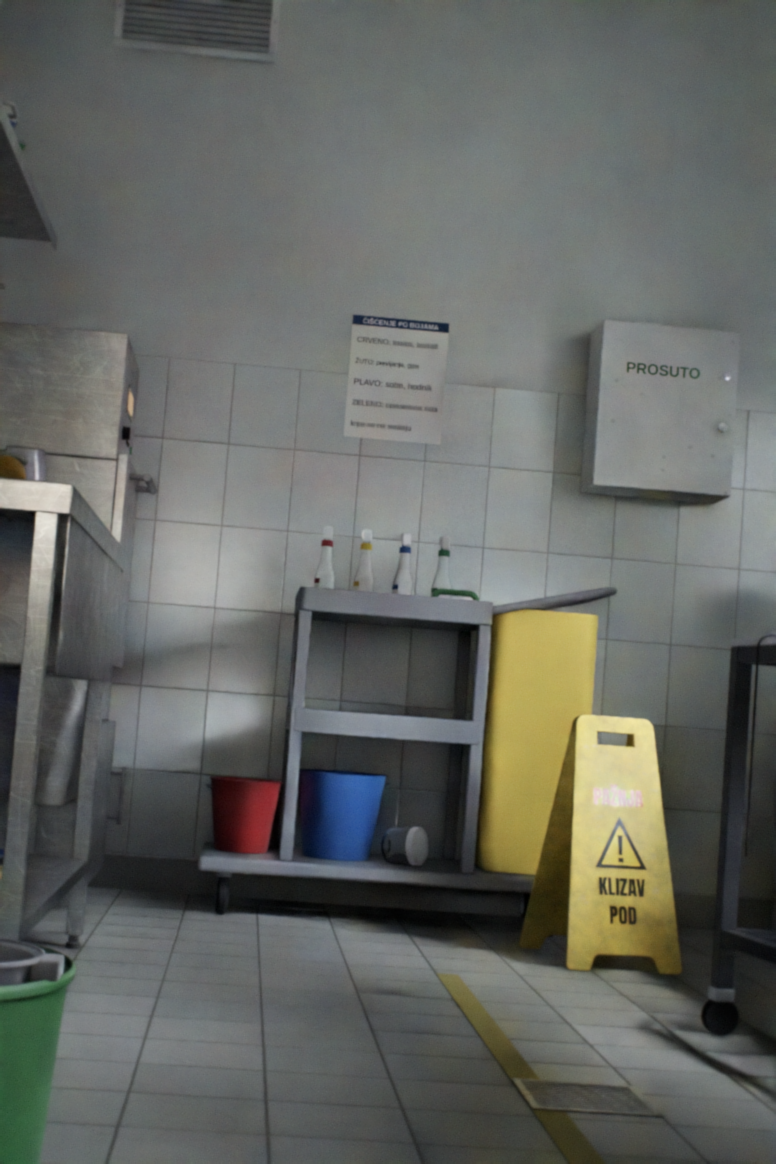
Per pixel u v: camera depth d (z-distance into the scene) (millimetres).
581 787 4185
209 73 5215
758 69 5353
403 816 5097
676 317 5276
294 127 5224
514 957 4190
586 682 4694
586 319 5253
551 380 5231
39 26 5184
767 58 5358
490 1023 3236
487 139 5269
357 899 5066
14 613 3264
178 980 3460
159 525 5102
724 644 5210
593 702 5166
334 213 5215
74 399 4563
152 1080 2536
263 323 5173
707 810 5170
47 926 4104
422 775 5110
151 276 5157
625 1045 3118
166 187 5180
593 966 4137
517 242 5253
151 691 5065
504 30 5298
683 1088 2774
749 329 5291
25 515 3176
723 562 5228
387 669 5124
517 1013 3376
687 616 5207
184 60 5212
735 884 3313
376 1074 2700
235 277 5177
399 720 4600
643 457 5029
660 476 5029
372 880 4555
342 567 5135
